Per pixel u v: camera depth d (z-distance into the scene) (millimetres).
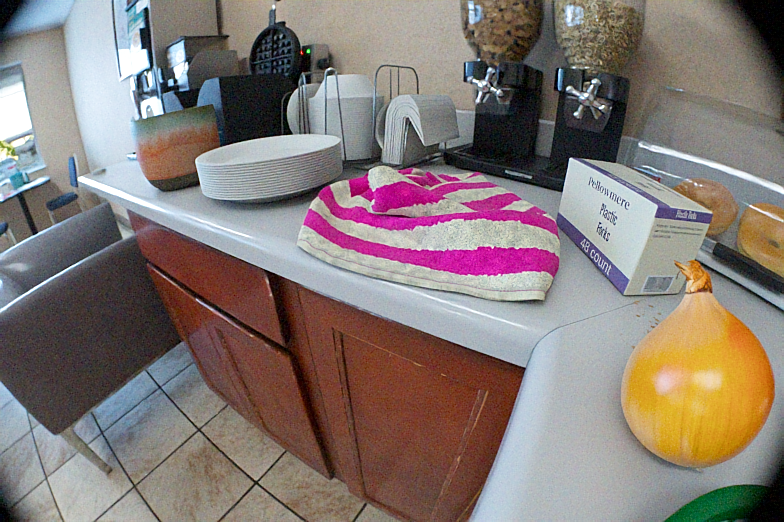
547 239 250
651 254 204
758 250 211
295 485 864
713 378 78
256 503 798
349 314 341
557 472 117
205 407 1098
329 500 826
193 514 733
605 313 212
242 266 423
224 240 367
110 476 773
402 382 364
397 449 464
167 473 837
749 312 192
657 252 203
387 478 559
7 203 2139
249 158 474
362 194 374
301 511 790
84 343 687
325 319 371
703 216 182
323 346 404
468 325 230
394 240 303
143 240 668
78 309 662
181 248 531
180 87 796
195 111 463
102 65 1649
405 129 513
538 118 621
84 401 693
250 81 578
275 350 503
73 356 656
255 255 342
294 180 390
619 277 232
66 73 2276
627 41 326
